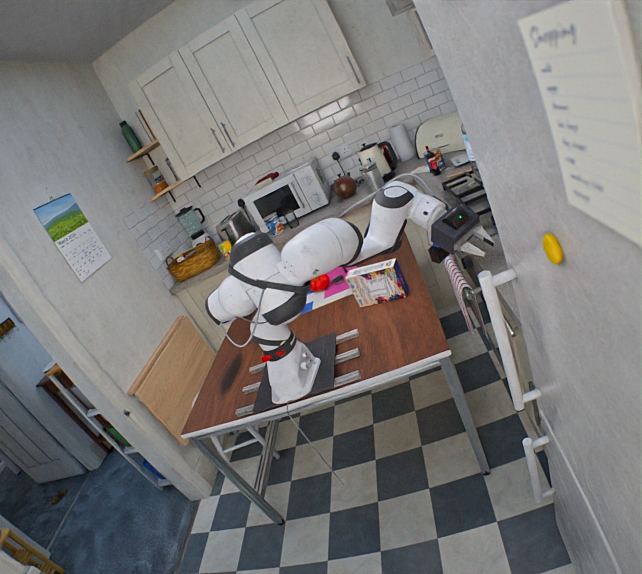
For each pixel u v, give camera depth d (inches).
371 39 86.85
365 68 90.22
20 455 101.34
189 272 92.06
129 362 71.24
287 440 81.17
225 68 79.88
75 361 58.86
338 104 94.50
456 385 45.16
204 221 110.02
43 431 94.64
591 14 5.90
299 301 32.90
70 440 97.55
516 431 57.59
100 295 70.29
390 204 38.44
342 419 79.63
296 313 33.13
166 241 97.03
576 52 7.06
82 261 68.14
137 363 73.27
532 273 19.53
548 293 17.89
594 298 12.39
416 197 40.39
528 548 41.12
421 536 49.84
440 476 57.43
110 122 91.46
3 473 127.28
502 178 18.20
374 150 83.92
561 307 16.56
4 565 33.08
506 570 40.08
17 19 51.19
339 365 49.42
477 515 48.72
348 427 76.80
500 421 60.87
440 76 89.97
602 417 15.07
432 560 45.88
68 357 58.57
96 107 87.20
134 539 71.17
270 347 46.93
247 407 48.86
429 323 48.22
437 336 45.29
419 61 88.73
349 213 84.30
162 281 91.91
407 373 44.63
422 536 49.77
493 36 11.44
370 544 52.15
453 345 83.50
